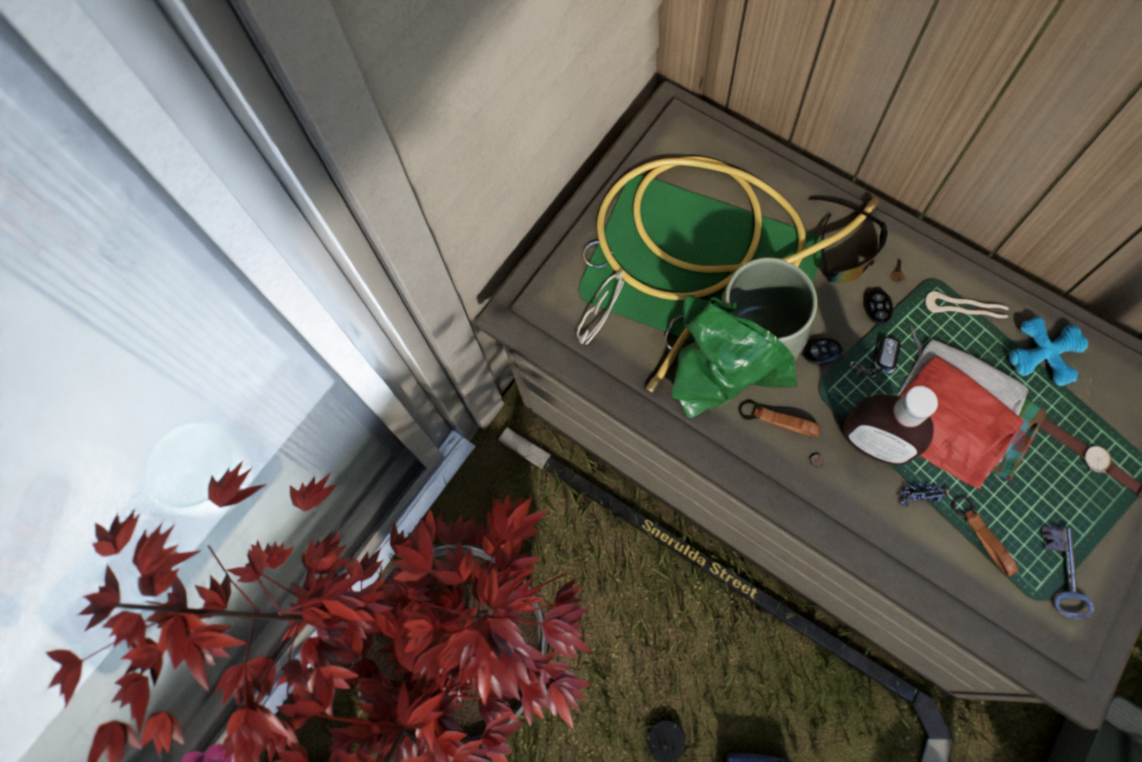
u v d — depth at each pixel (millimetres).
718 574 1835
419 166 1127
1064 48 1188
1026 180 1426
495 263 1537
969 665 1443
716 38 1598
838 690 1767
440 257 1302
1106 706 1220
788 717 1748
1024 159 1392
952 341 1409
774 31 1495
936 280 1451
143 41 734
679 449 1361
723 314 1222
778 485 1338
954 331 1416
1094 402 1372
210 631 839
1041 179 1405
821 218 1502
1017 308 1434
